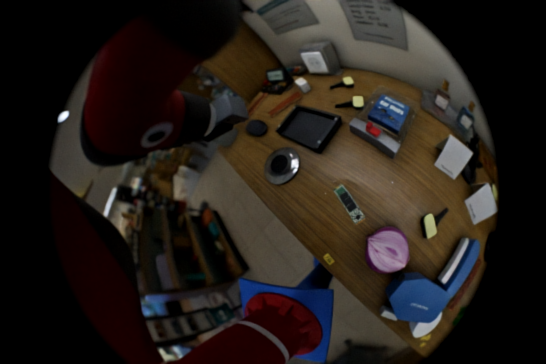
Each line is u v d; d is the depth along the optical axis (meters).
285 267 1.134
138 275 2.288
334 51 0.213
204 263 1.041
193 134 0.148
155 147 0.102
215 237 1.527
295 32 0.206
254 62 0.382
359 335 0.498
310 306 0.183
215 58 0.289
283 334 0.133
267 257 1.270
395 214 0.155
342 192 0.220
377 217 0.174
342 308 0.722
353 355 0.309
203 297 1.768
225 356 0.066
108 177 2.024
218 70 0.335
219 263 1.438
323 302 0.173
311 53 0.230
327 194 0.237
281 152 0.309
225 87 0.988
